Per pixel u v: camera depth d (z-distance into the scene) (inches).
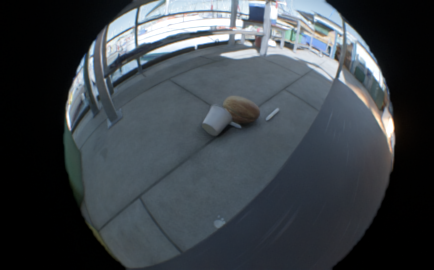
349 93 16.93
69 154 5.88
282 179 6.20
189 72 33.44
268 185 6.00
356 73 125.86
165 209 12.39
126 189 12.82
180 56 45.28
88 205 7.42
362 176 5.79
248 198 14.12
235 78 31.41
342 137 8.40
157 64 40.83
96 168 13.22
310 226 4.41
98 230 5.18
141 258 6.63
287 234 4.34
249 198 14.12
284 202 5.42
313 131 8.49
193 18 135.66
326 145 7.72
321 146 7.64
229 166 16.64
